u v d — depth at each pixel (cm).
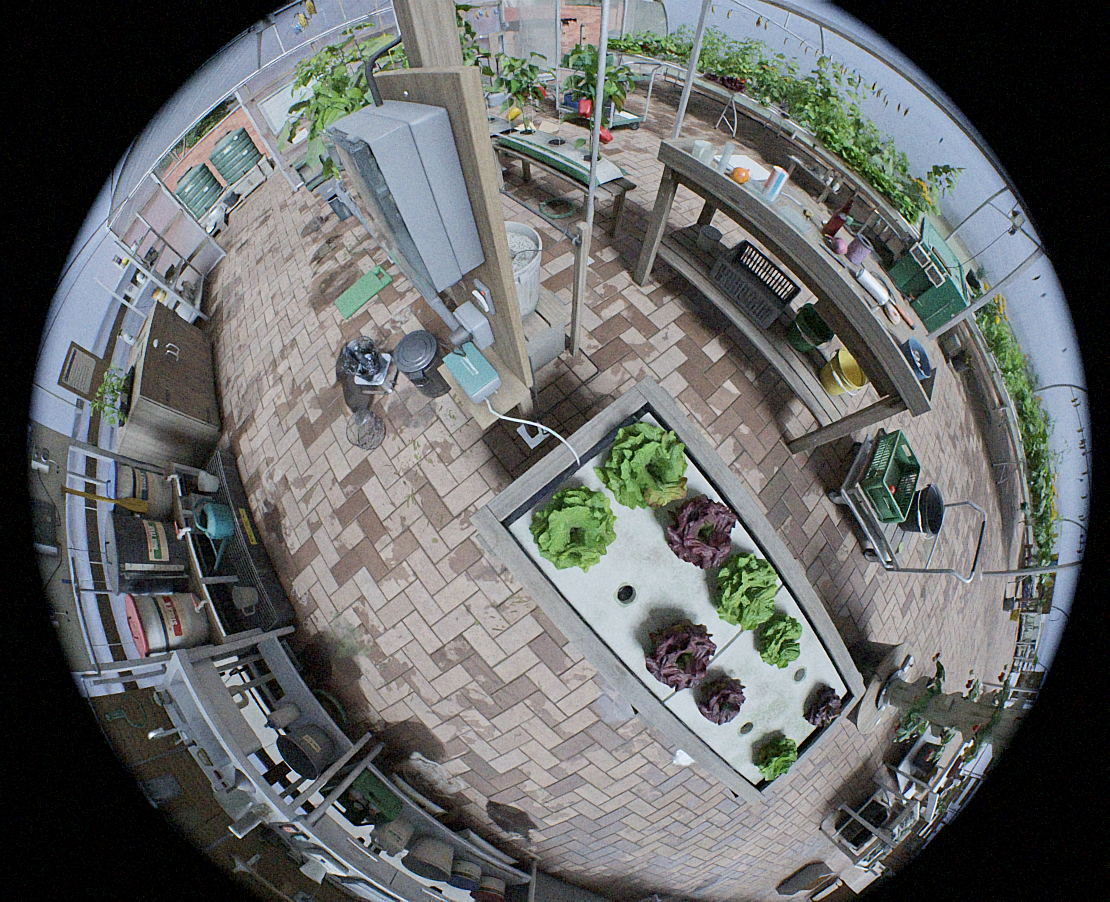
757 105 158.4
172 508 93.7
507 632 134.6
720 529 73.7
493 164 21.0
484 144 18.5
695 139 83.3
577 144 118.0
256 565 124.3
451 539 142.8
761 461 149.9
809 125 158.9
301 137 155.8
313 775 75.2
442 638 133.5
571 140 210.2
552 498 78.5
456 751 120.0
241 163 184.9
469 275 46.5
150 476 79.3
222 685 61.2
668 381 157.8
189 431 123.3
